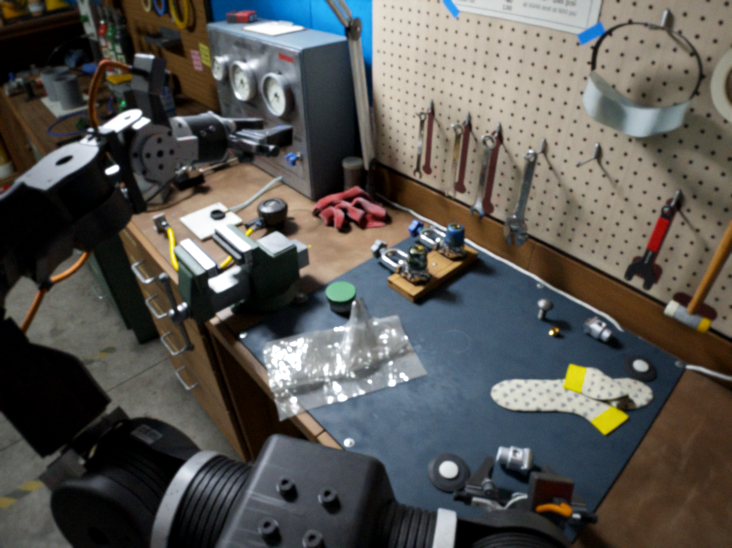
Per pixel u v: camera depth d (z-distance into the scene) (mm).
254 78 1203
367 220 1173
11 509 1425
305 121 1123
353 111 1203
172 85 2076
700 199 682
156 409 1777
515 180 936
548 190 888
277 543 276
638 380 783
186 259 795
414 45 973
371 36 1087
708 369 786
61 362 342
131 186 443
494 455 679
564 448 686
